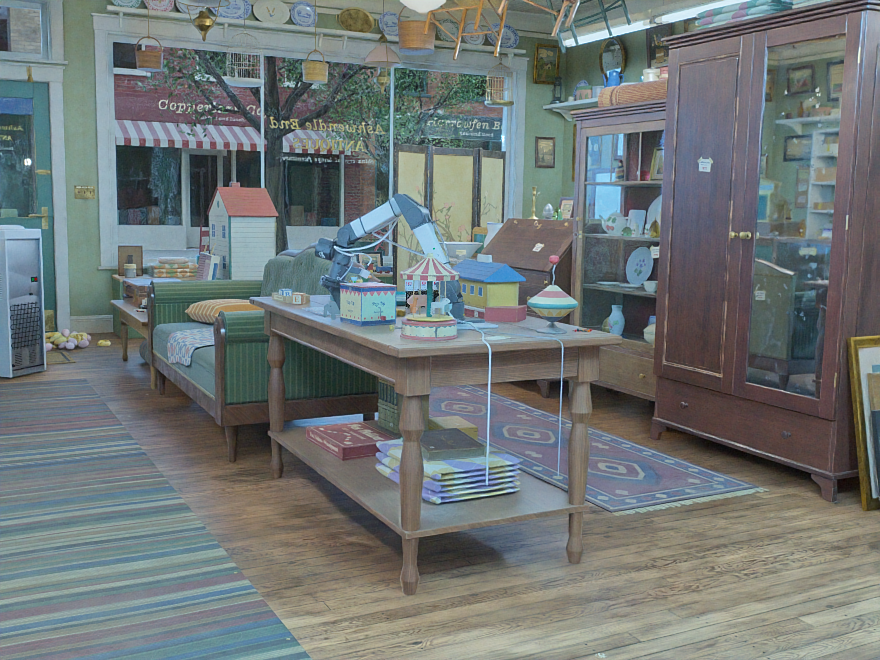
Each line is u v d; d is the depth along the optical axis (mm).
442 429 3397
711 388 4366
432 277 2769
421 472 2775
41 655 2402
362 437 3691
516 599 2810
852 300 3729
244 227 6127
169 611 2673
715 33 4244
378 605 2750
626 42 9099
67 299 8020
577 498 3061
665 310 4629
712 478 4094
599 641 2549
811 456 3894
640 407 5543
